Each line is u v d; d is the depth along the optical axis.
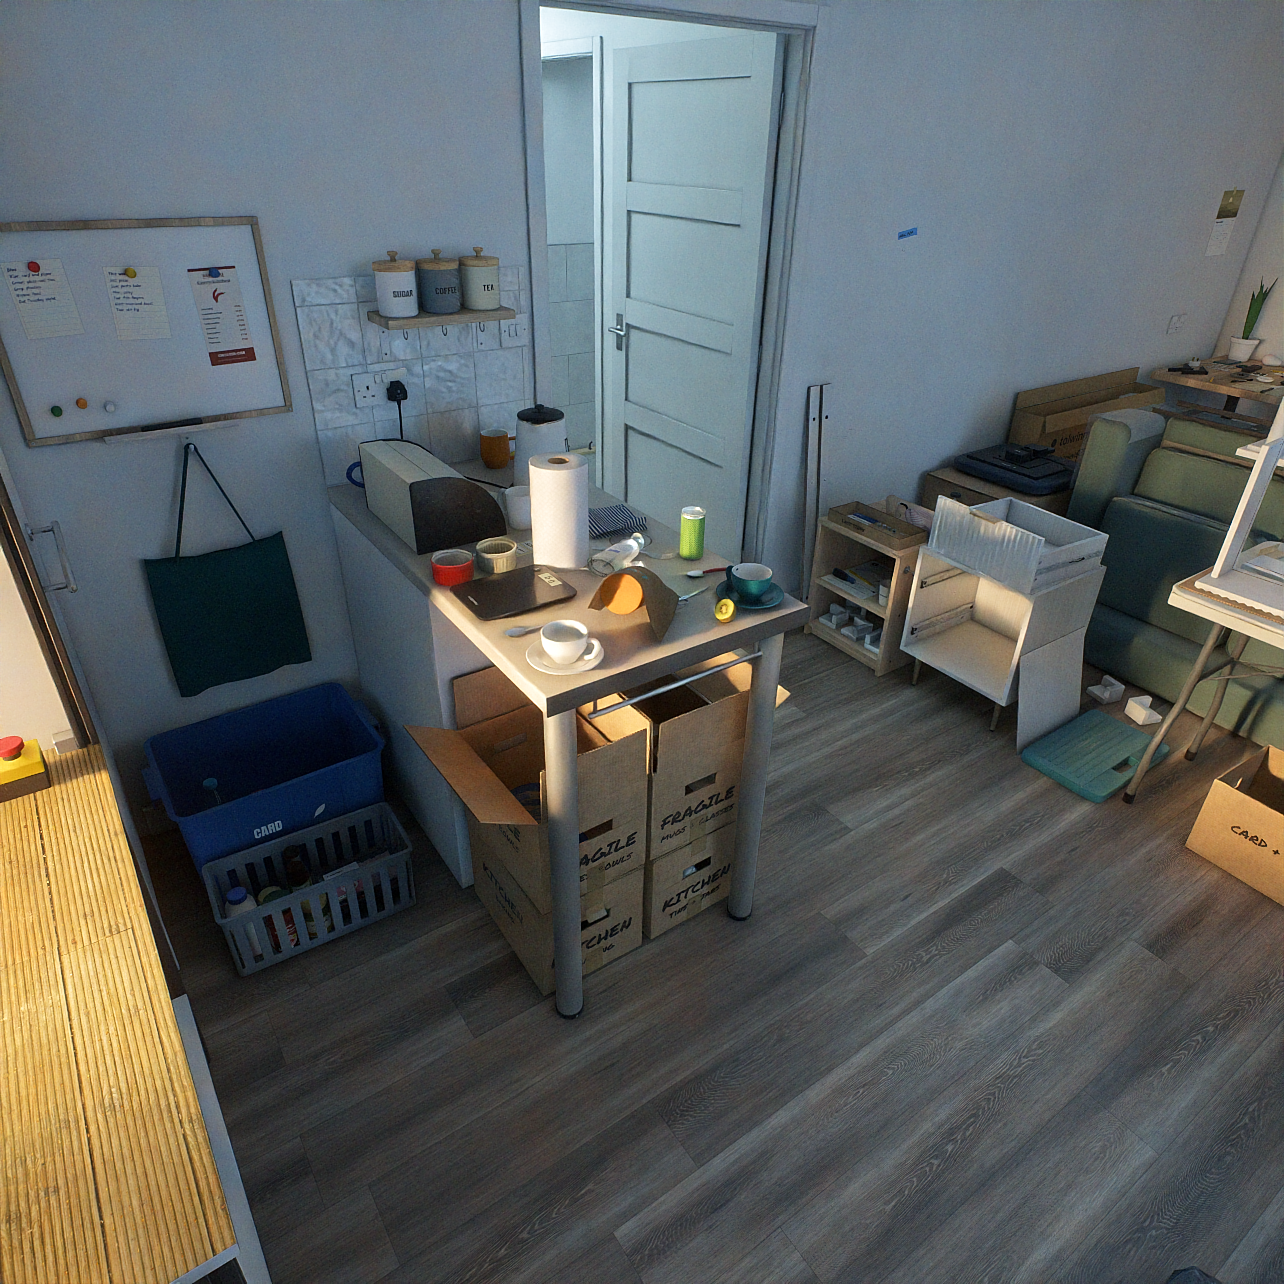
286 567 2.298
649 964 2.088
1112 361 4.303
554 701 1.469
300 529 2.307
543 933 1.902
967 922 2.223
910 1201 1.634
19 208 1.708
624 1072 1.846
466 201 2.192
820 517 3.400
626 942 2.097
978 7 2.868
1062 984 2.065
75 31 1.646
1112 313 4.118
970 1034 1.943
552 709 1.474
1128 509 3.200
